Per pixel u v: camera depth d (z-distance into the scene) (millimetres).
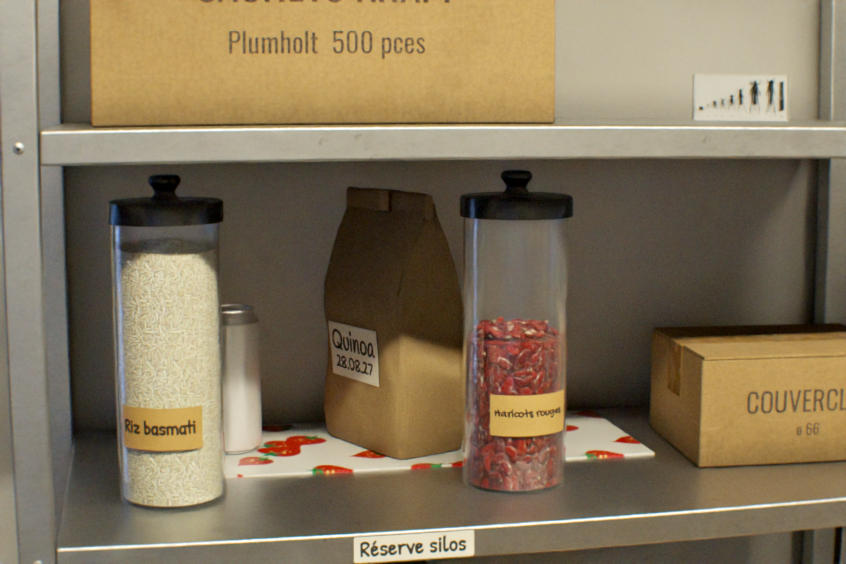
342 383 1568
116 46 1222
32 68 1144
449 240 1710
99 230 1624
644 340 1777
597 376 1770
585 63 1716
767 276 1800
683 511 1316
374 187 1683
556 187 1728
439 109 1277
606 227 1748
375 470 1467
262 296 1672
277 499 1360
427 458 1508
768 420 1467
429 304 1493
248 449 1521
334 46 1252
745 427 1465
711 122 1447
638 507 1329
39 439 1184
